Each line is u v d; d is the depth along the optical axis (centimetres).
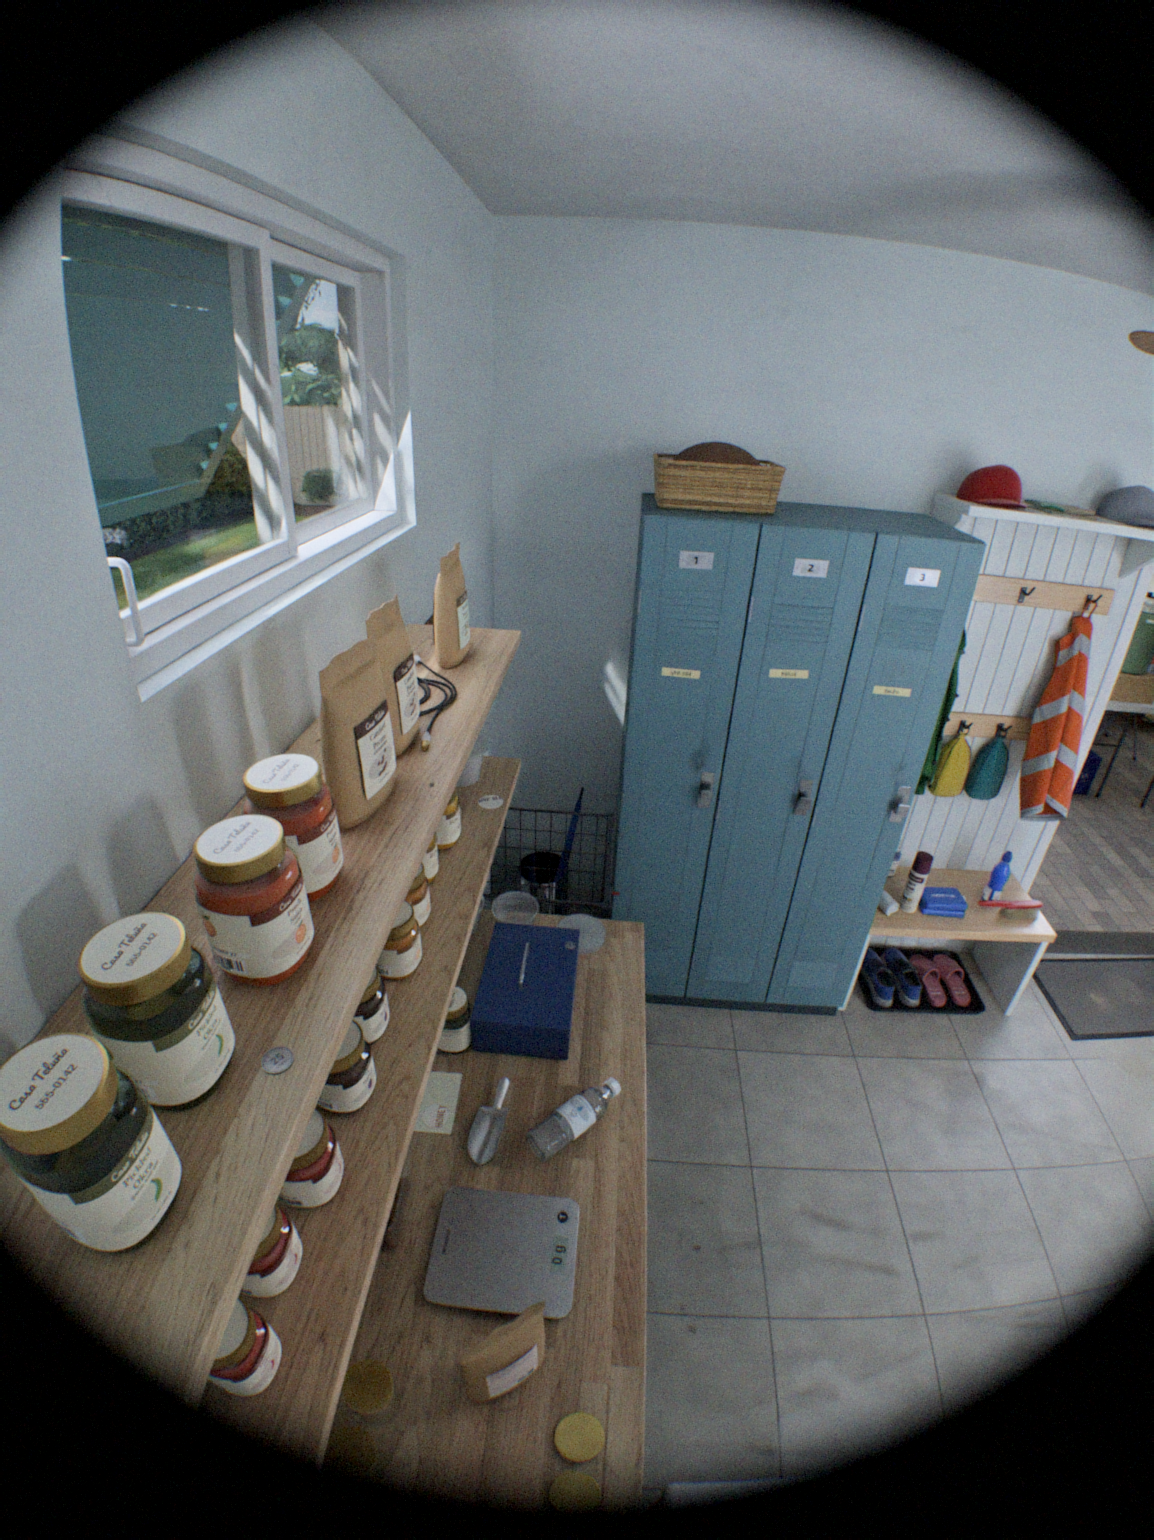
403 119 105.5
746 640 186.9
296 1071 47.4
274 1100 45.2
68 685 50.5
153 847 62.9
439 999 90.8
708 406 200.6
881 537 171.3
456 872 114.8
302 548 103.8
